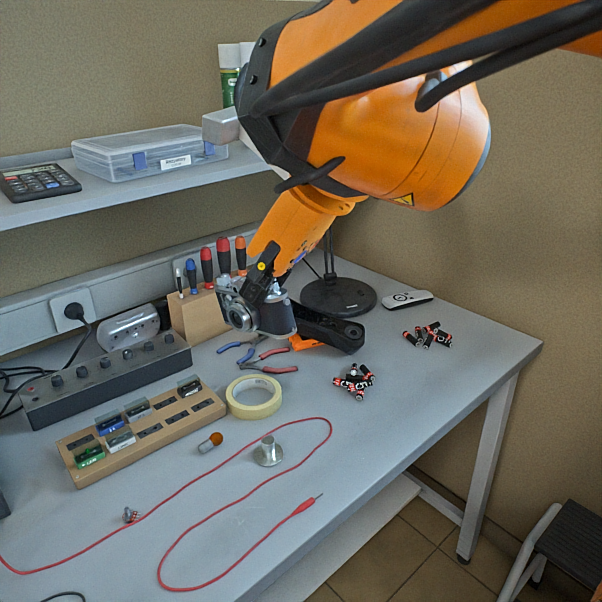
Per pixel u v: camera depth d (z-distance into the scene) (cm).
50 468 78.7
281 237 49.5
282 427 86.0
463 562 144.1
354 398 92.5
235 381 93.6
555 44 16.8
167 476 76.9
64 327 104.3
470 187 117.6
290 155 31.3
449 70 33.7
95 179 81.9
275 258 52.0
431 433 84.2
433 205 36.3
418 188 34.4
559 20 16.1
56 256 104.8
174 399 89.1
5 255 98.0
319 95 24.4
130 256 116.3
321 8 27.3
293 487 74.7
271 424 86.7
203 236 128.3
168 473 77.4
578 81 93.5
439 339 107.6
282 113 29.3
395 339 109.9
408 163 32.6
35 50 89.5
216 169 86.6
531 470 131.2
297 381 97.3
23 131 92.7
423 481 165.2
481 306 126.2
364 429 85.3
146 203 114.4
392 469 77.6
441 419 87.2
